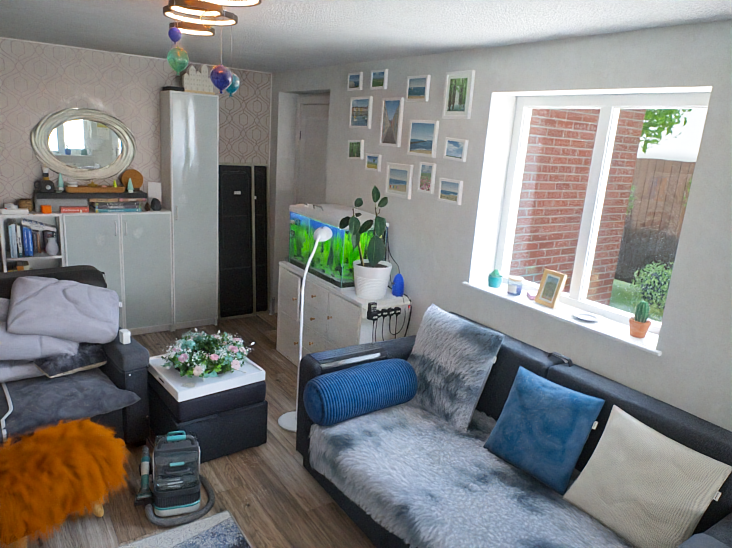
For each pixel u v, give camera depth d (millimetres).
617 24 2183
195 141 4508
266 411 3120
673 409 2147
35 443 2313
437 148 3303
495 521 2058
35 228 4265
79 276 3247
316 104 4825
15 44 3934
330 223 3645
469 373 2678
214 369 2965
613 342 2460
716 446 1927
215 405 2912
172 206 4529
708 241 2100
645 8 1915
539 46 2651
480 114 2999
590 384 2333
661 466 1988
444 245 3324
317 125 4845
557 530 2017
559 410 2313
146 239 4479
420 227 3495
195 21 2320
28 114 4078
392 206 3717
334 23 2564
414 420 2725
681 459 1962
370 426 2652
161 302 4675
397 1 2064
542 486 2263
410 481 2252
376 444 2478
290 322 4264
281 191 5220
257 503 2688
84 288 3068
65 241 4147
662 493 1948
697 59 2079
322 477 2696
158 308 4673
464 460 2444
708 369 2139
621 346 2430
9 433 2482
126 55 4344
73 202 4194
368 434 2566
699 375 2168
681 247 2184
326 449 2544
